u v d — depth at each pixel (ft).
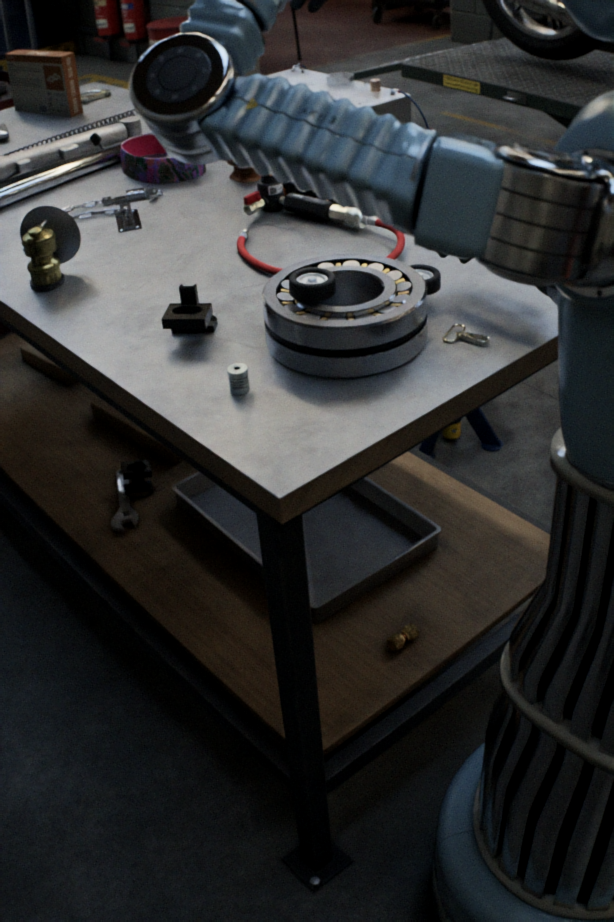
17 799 5.687
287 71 8.582
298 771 4.640
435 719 6.026
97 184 6.170
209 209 5.638
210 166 6.263
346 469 3.603
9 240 5.531
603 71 10.819
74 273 5.063
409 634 5.415
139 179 6.141
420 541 5.920
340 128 2.496
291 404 3.892
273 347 4.145
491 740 4.080
